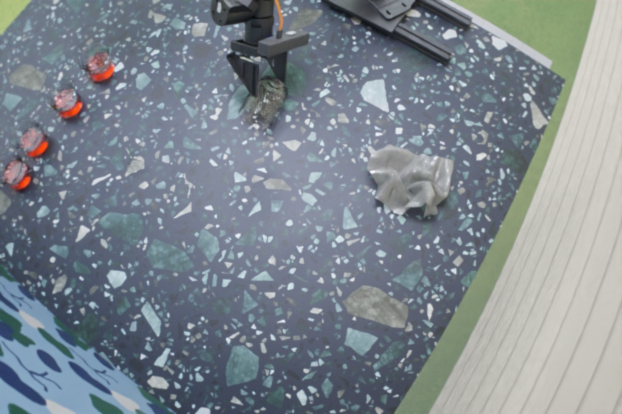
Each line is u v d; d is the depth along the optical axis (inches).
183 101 43.15
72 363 30.21
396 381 36.60
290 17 45.55
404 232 39.80
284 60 40.66
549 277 47.89
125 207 40.52
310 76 43.70
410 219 40.09
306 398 36.32
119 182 41.13
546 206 61.47
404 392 36.34
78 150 42.02
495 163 41.39
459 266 38.99
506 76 43.81
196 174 41.25
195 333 37.71
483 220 40.01
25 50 45.36
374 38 44.84
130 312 38.13
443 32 45.11
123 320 37.94
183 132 42.32
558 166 64.41
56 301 38.31
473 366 56.37
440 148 41.77
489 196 40.58
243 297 38.48
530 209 68.76
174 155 41.74
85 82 43.97
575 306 38.07
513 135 42.13
